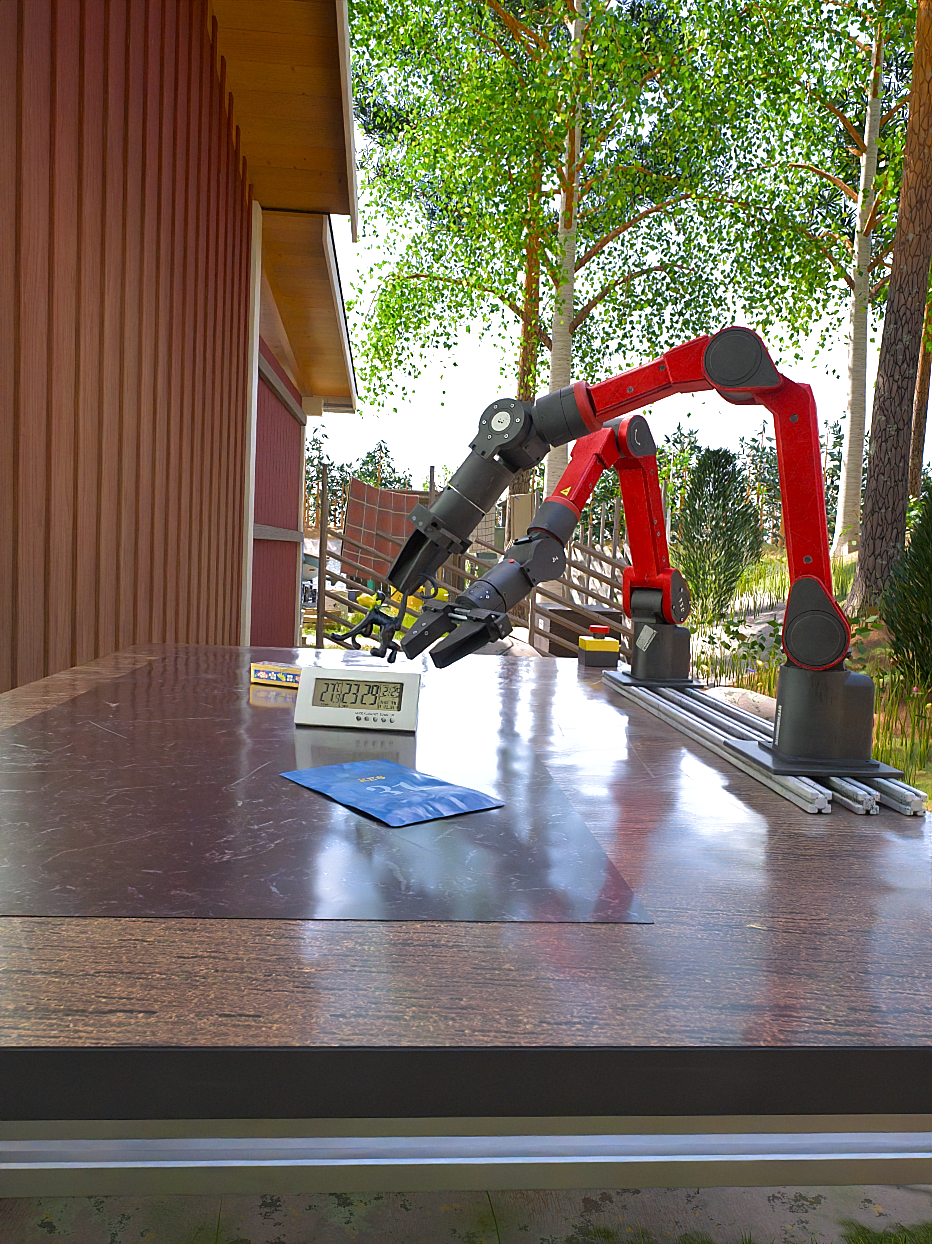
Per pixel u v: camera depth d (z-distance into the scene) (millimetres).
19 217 1584
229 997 419
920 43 7634
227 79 3233
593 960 475
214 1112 380
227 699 1207
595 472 1257
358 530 6790
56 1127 385
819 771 834
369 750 942
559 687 1467
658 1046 395
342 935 491
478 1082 389
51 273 1735
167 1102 378
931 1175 421
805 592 851
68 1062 373
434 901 543
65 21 1738
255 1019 401
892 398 7810
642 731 1121
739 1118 411
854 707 867
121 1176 389
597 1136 416
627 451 1274
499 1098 390
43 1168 386
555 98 7577
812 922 540
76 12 1821
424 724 1097
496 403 991
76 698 1163
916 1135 429
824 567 861
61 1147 396
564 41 6253
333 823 687
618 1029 406
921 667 5387
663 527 1383
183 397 2765
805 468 864
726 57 7368
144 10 2258
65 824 656
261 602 4710
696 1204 1351
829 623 843
